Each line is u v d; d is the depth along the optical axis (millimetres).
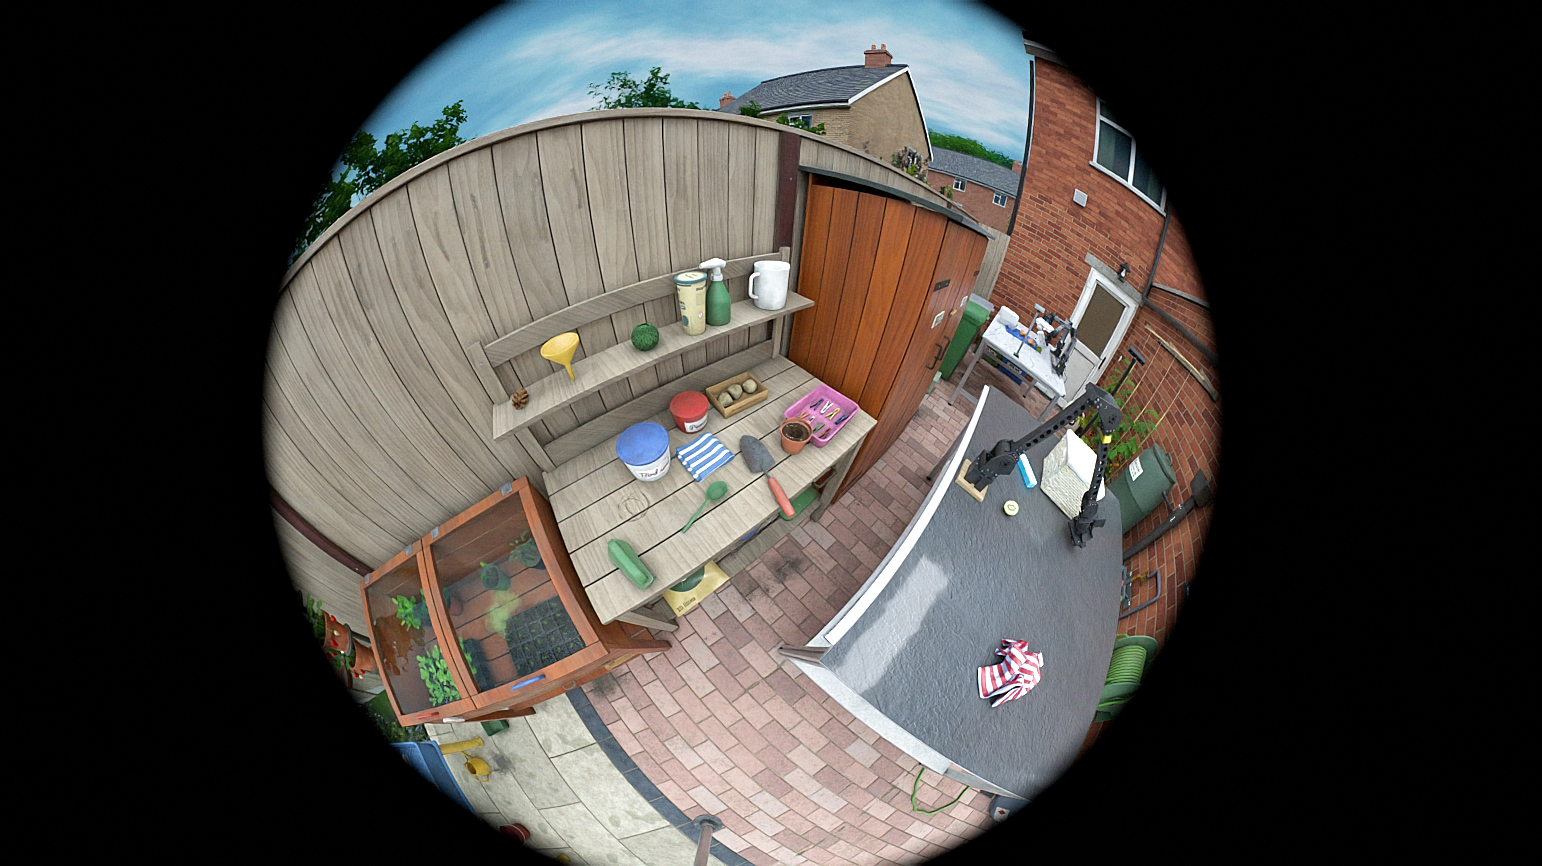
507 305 507
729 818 386
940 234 568
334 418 198
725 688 954
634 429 810
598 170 450
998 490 755
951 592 544
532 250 476
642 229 627
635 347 747
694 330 775
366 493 326
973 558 601
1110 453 951
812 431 953
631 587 595
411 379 385
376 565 365
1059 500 647
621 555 576
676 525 724
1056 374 1533
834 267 920
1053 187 1246
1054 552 540
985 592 520
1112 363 1525
